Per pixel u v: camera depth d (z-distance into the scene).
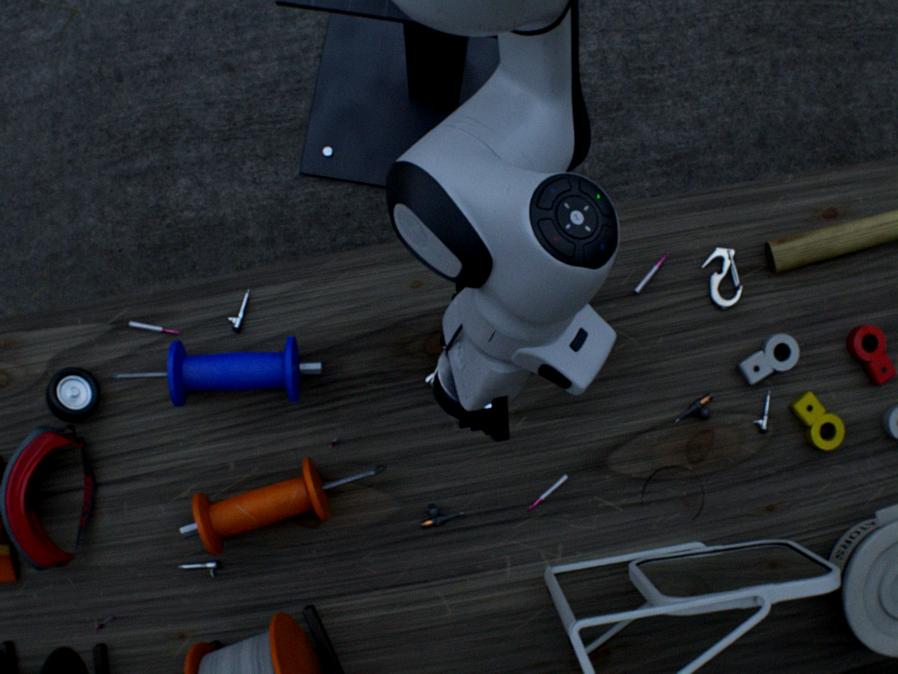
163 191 1.964
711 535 1.109
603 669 1.105
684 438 1.111
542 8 0.600
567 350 0.810
